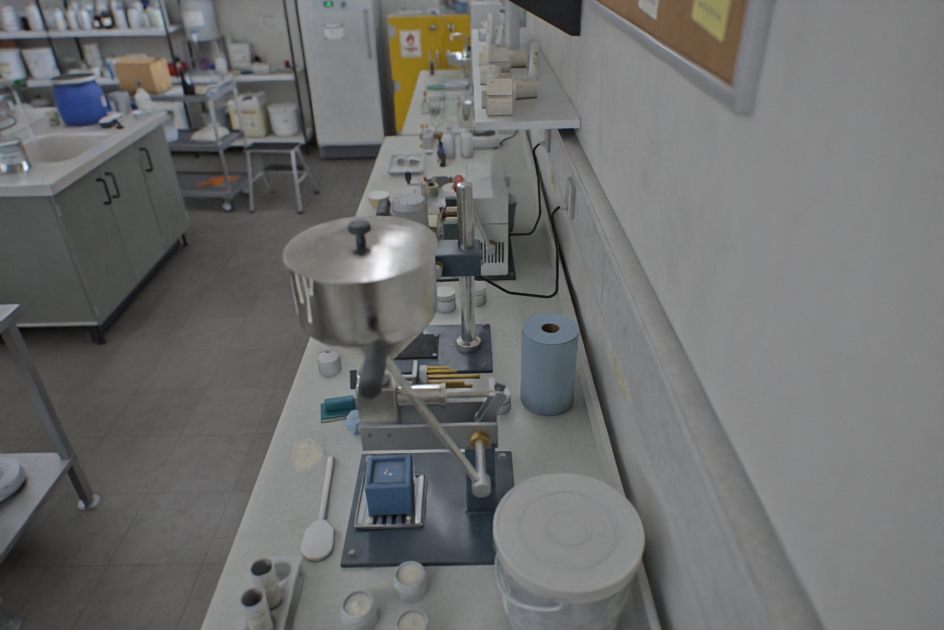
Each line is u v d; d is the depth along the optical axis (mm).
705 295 820
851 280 501
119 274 3553
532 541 960
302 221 4806
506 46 2127
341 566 1153
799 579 593
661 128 995
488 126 1724
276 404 2983
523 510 1009
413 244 974
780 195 614
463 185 1486
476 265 1553
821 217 543
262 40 6060
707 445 743
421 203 1496
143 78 4626
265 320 3618
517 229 2393
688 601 913
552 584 898
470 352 1701
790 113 592
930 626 421
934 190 409
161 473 2624
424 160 3104
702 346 835
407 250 956
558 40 2130
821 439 550
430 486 1302
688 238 880
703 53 776
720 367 775
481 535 1196
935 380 412
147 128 3834
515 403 1537
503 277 2052
